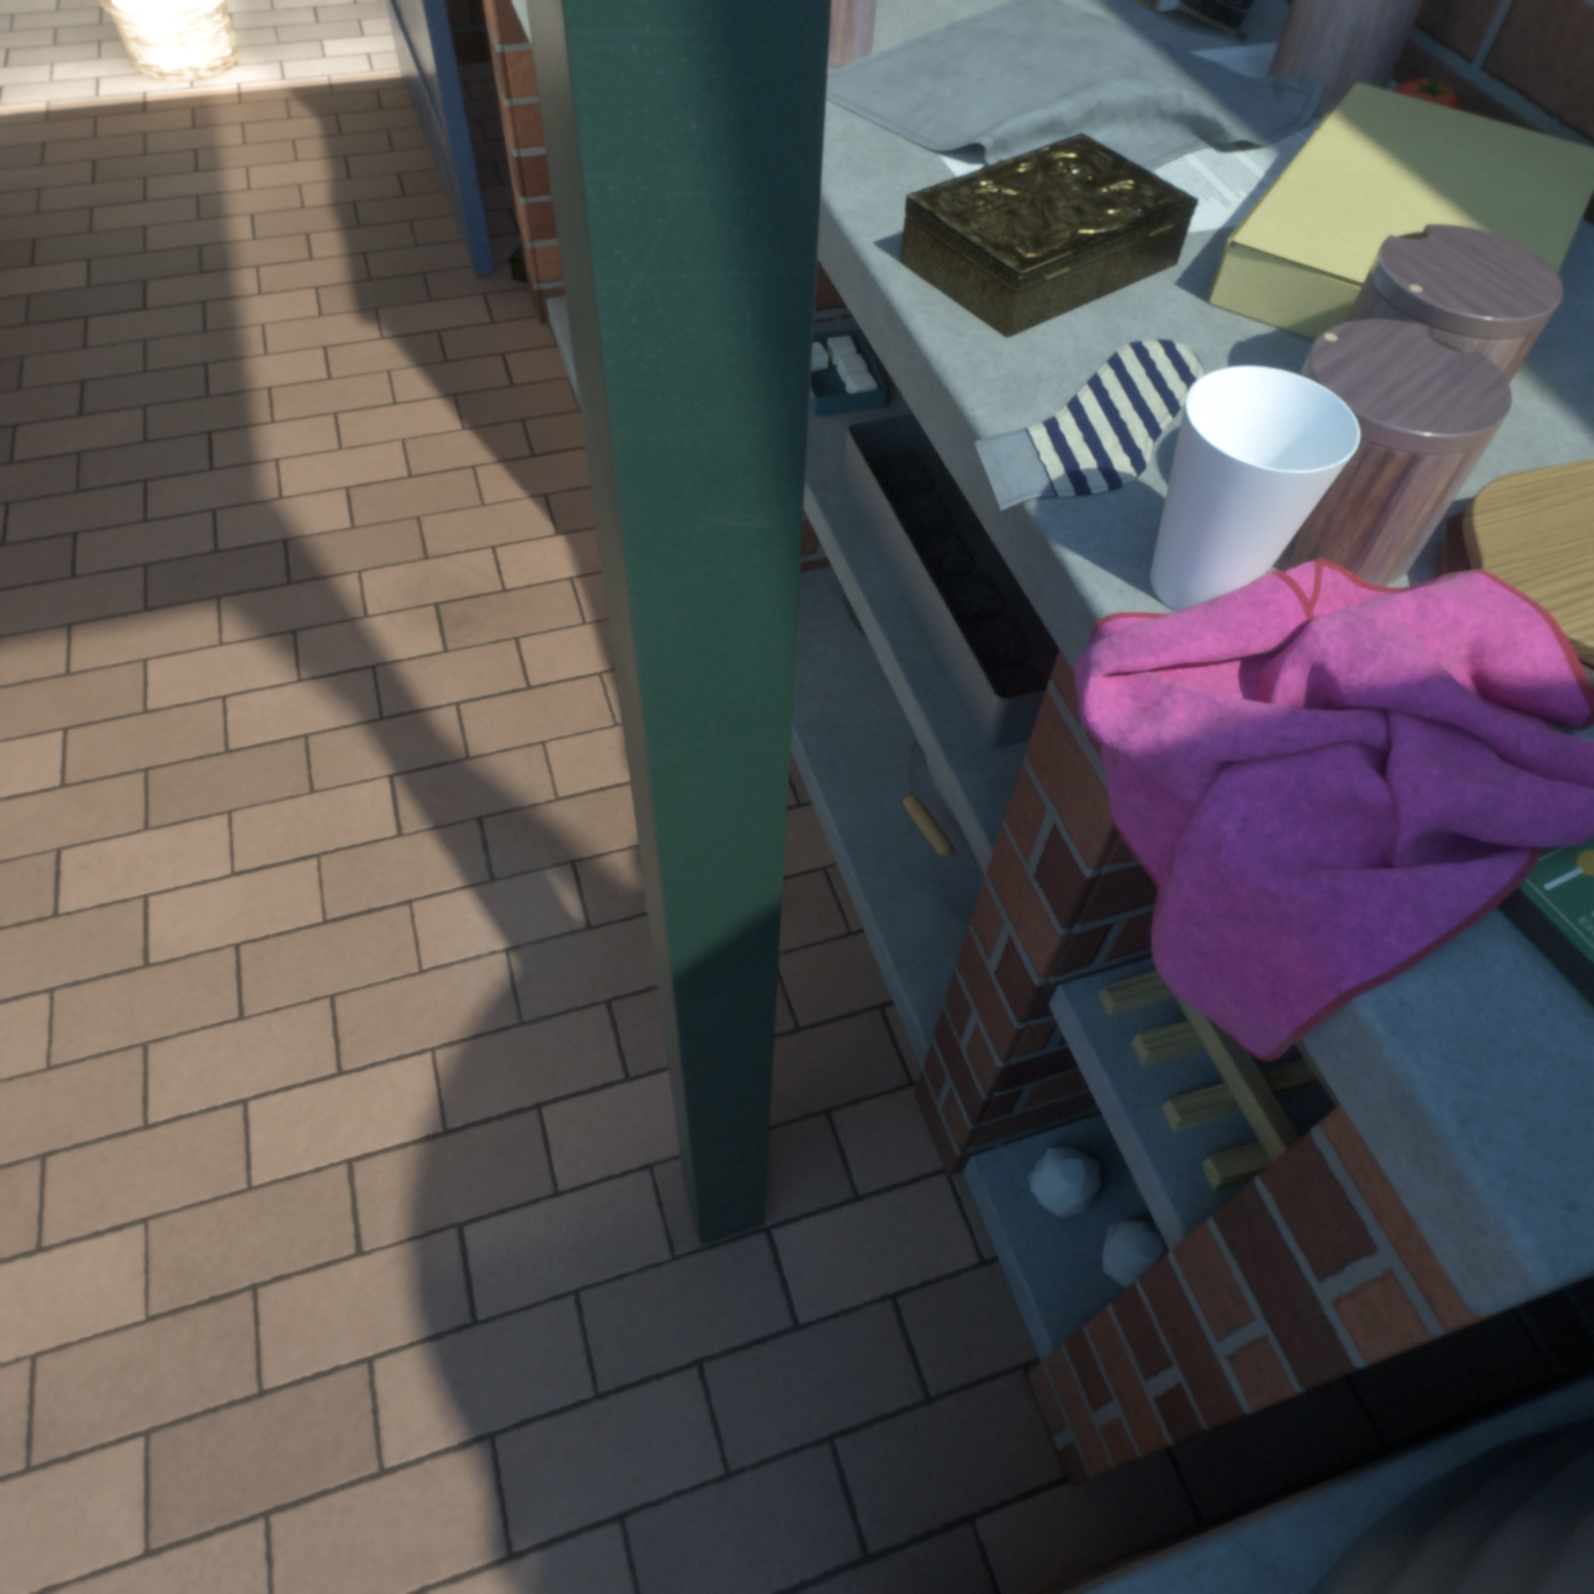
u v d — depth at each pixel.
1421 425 0.575
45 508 1.962
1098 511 0.691
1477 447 0.587
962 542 1.209
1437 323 0.648
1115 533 0.680
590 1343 1.232
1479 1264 0.469
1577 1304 1.214
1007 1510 1.157
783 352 0.404
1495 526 0.636
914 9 1.120
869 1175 1.350
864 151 0.946
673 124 0.332
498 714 1.736
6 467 2.019
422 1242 1.286
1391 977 0.508
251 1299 1.244
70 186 2.583
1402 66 1.066
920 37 1.079
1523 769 0.544
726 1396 1.207
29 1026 1.416
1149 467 0.718
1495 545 0.626
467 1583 1.104
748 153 0.346
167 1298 1.241
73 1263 1.258
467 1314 1.244
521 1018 1.448
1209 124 0.959
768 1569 1.120
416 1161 1.338
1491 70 0.983
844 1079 1.418
